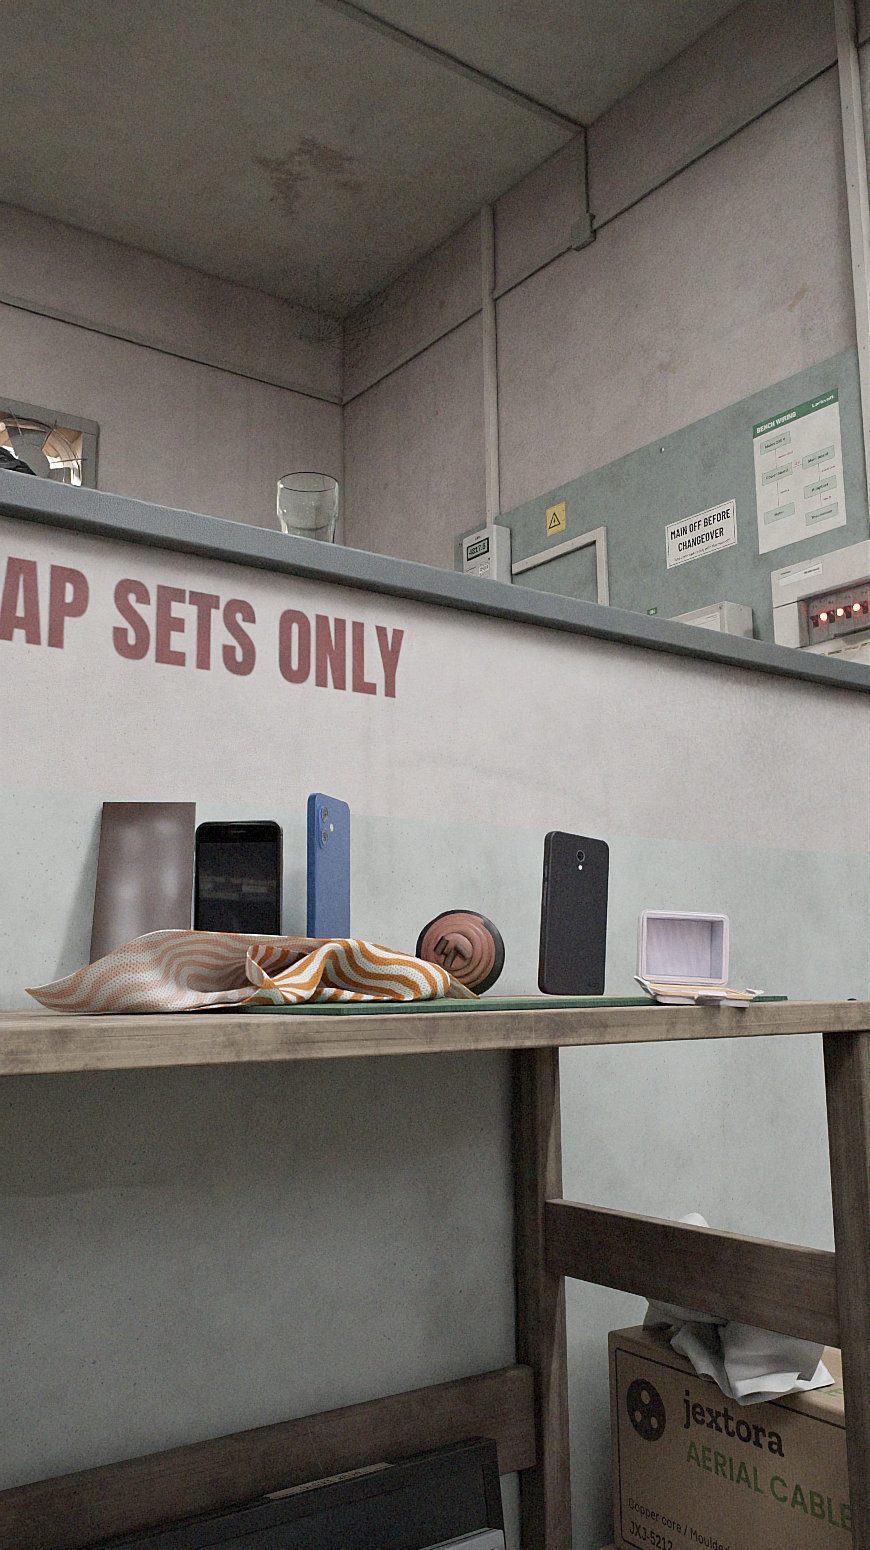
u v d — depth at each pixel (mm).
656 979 823
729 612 2541
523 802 1209
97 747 962
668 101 2944
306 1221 1013
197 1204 960
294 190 3418
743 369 2687
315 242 3659
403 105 3091
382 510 3808
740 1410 993
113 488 3534
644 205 2981
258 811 1037
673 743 1345
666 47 2909
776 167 2660
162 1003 701
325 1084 1040
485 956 891
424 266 3732
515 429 3311
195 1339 945
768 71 2701
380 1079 1072
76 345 3526
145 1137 943
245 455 3806
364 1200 1047
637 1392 1089
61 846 935
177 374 3705
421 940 916
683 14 2810
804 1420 941
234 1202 978
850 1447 838
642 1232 1011
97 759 960
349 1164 1043
